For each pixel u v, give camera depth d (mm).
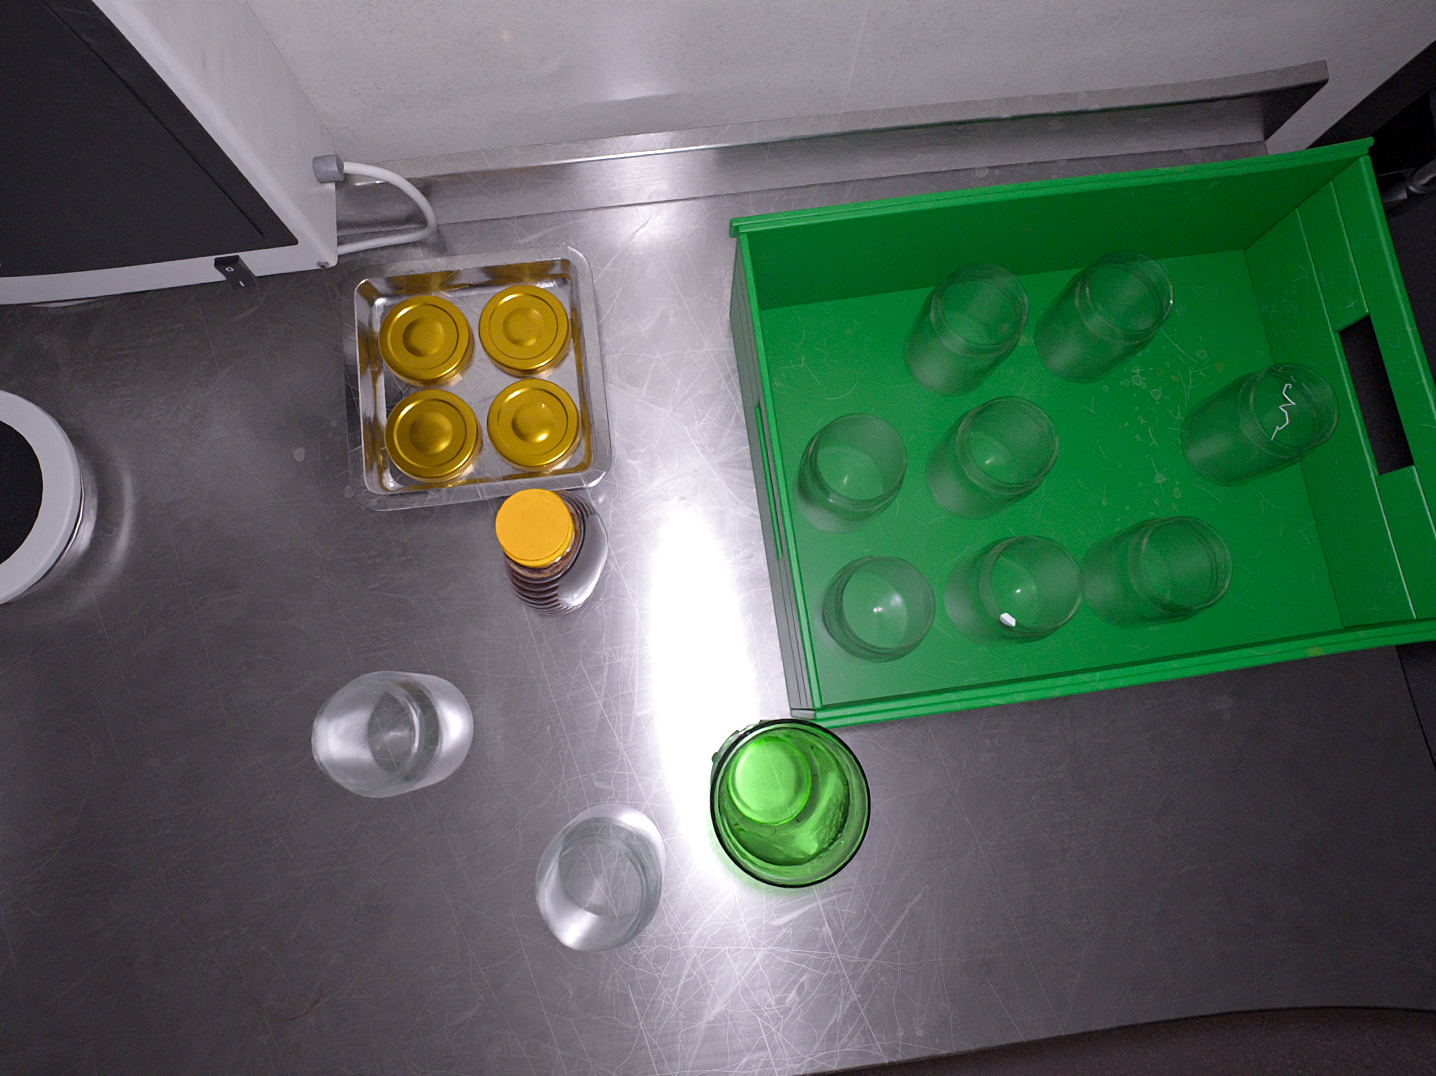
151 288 562
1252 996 566
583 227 660
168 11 386
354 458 601
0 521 581
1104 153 669
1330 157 542
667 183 642
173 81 395
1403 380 529
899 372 633
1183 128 647
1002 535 612
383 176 557
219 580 610
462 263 627
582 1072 555
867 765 591
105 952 565
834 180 664
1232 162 541
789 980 566
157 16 376
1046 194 537
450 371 625
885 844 582
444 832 581
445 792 586
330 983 563
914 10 540
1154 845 583
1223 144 675
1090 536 612
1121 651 598
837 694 591
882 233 556
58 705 594
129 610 606
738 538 618
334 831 581
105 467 624
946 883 578
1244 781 590
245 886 574
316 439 629
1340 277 564
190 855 577
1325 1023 1400
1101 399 630
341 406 634
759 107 617
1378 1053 1395
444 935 569
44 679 597
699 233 660
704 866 578
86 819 580
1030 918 574
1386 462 1568
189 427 630
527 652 603
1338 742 595
